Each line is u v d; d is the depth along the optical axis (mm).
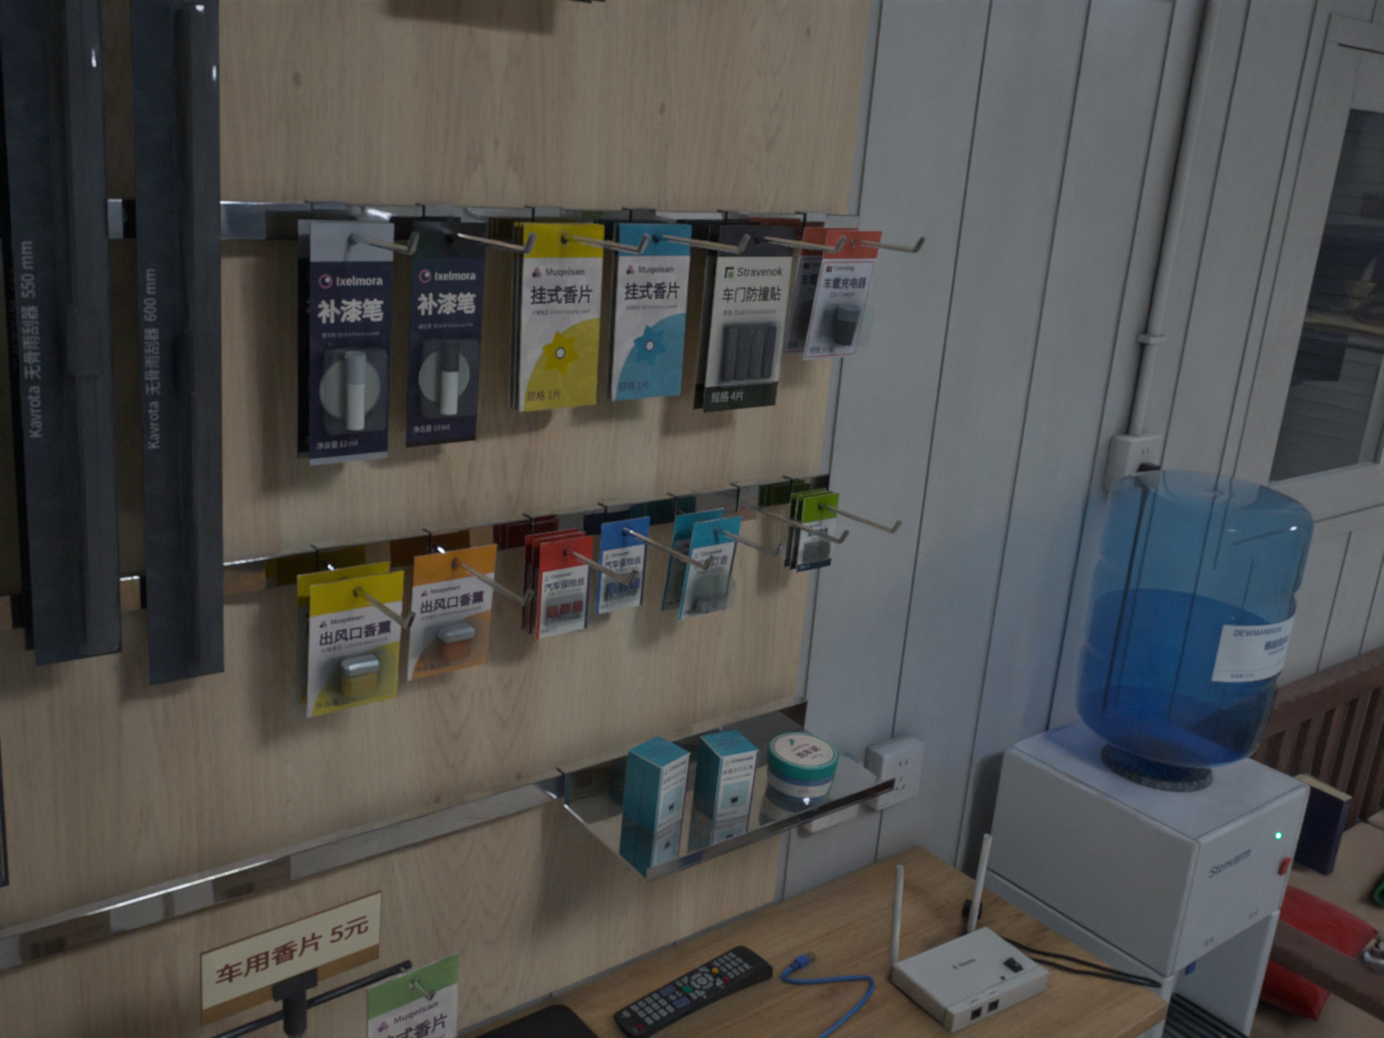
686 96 1285
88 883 1131
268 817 1224
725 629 1536
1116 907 1790
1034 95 1633
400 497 1214
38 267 885
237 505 1117
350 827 1285
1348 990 1971
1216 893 1760
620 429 1353
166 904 1140
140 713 1116
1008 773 1912
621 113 1244
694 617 1498
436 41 1109
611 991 1570
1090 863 1815
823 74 1386
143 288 964
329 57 1057
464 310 1134
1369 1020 2211
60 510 945
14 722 1052
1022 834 1906
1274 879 1875
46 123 860
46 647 971
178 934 1200
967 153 1587
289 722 1209
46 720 1067
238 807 1201
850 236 1337
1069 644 2060
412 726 1296
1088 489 1973
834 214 1403
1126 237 1842
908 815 1916
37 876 1100
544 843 1453
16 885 1091
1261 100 1957
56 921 1084
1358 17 2062
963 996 1564
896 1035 1532
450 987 1115
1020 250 1704
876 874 1862
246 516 1125
